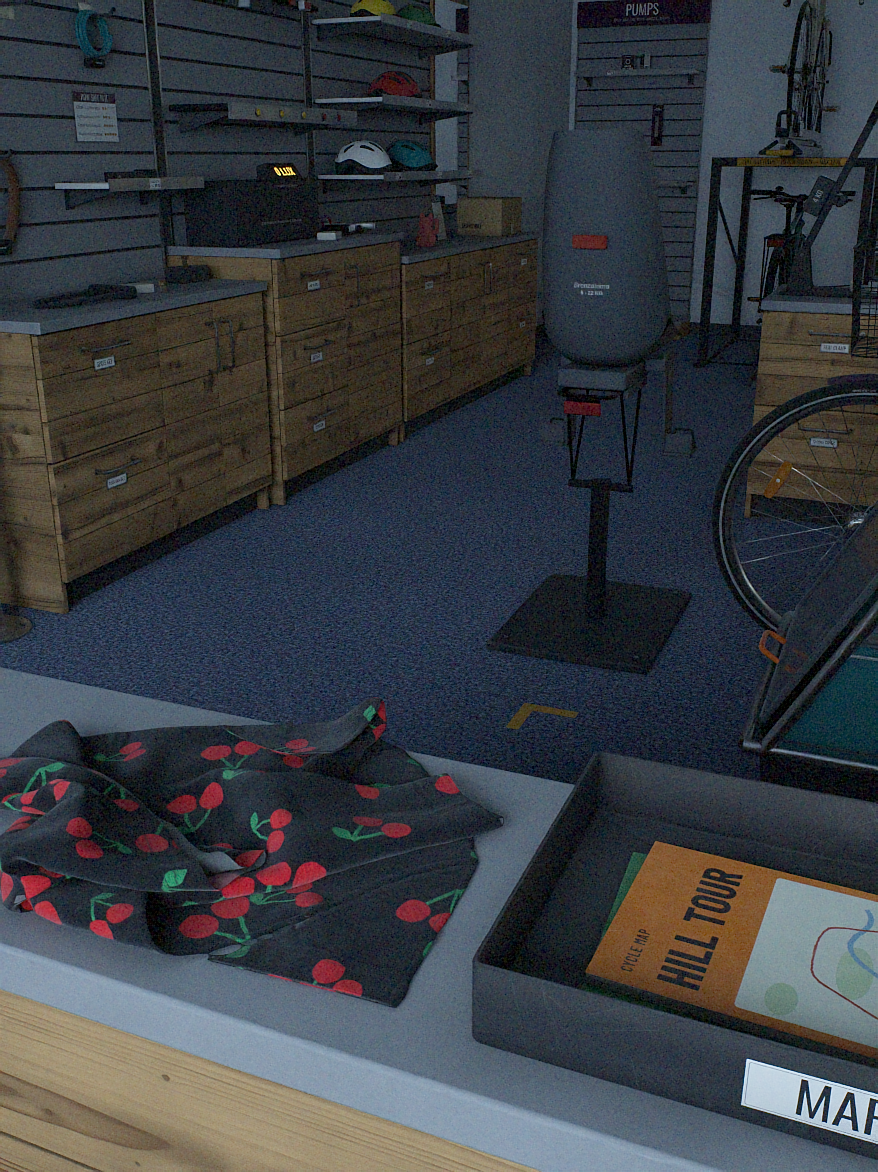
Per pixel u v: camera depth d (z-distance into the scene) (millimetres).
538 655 2853
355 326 4411
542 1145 432
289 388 4007
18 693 772
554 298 2683
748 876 546
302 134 4647
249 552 3631
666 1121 427
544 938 522
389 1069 452
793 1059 408
